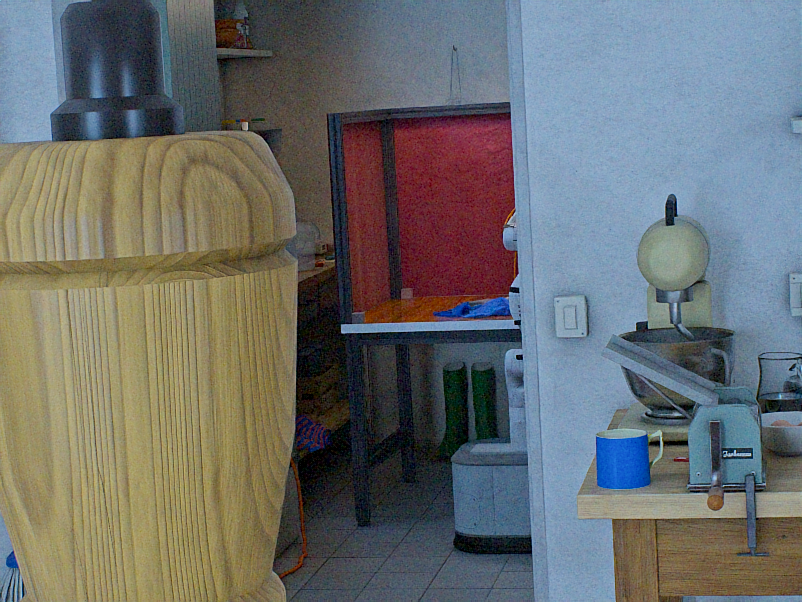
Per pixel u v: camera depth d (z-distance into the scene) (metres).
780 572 3.042
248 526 0.280
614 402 3.815
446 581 5.930
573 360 3.821
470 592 5.785
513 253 7.326
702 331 3.566
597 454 3.082
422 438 8.180
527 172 3.816
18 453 0.272
